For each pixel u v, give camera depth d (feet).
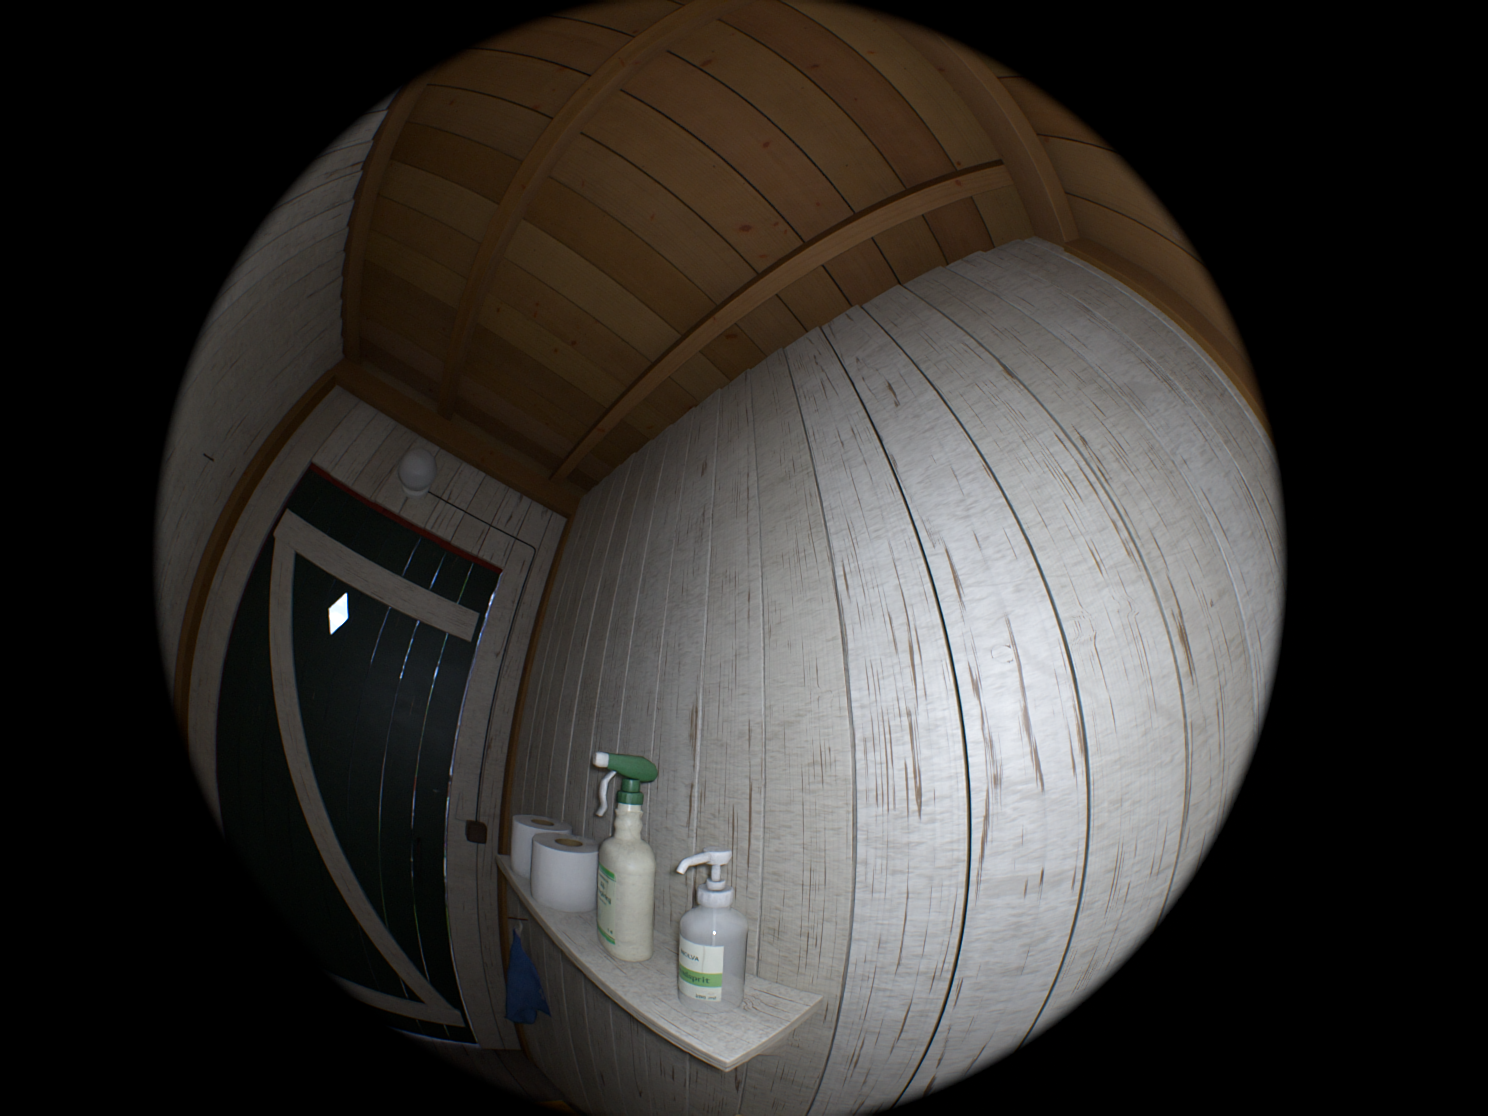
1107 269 0.416
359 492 2.289
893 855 0.603
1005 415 0.851
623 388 2.980
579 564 3.226
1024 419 0.790
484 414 3.376
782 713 1.057
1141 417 0.425
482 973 1.075
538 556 3.899
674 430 2.909
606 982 0.458
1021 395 0.814
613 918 0.714
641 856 0.877
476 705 2.730
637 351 2.596
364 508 2.357
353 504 2.250
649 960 0.635
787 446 1.641
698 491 2.087
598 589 2.613
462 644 2.907
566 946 0.618
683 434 2.708
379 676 2.090
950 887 0.452
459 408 3.272
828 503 1.304
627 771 1.081
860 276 1.714
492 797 2.429
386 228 0.979
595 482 4.454
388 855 1.317
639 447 3.728
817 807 0.818
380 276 1.417
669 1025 0.296
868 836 0.678
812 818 0.809
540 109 0.581
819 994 0.420
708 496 1.975
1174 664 0.257
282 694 1.099
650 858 0.889
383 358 2.377
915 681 0.805
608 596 2.408
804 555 1.283
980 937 0.301
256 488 1.117
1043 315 0.761
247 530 1.009
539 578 3.816
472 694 2.742
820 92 0.556
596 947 0.659
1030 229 0.847
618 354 2.626
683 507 2.136
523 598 3.573
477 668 2.886
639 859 0.861
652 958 0.652
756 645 1.267
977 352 0.999
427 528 2.885
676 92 0.643
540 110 0.590
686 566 1.828
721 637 1.417
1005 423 0.845
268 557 1.274
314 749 1.223
